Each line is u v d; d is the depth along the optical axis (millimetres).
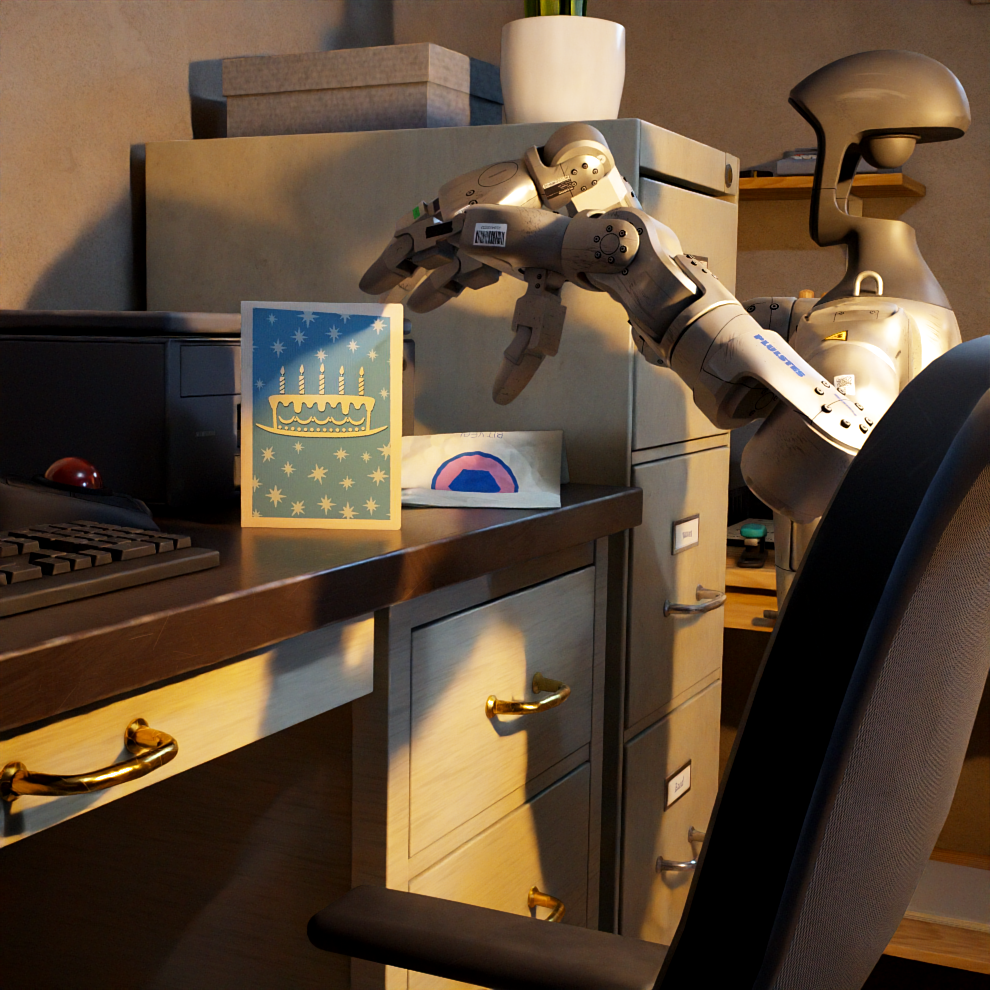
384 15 2374
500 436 1486
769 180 2476
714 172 1785
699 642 1836
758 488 906
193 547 989
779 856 365
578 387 1594
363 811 1156
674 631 1744
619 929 1646
